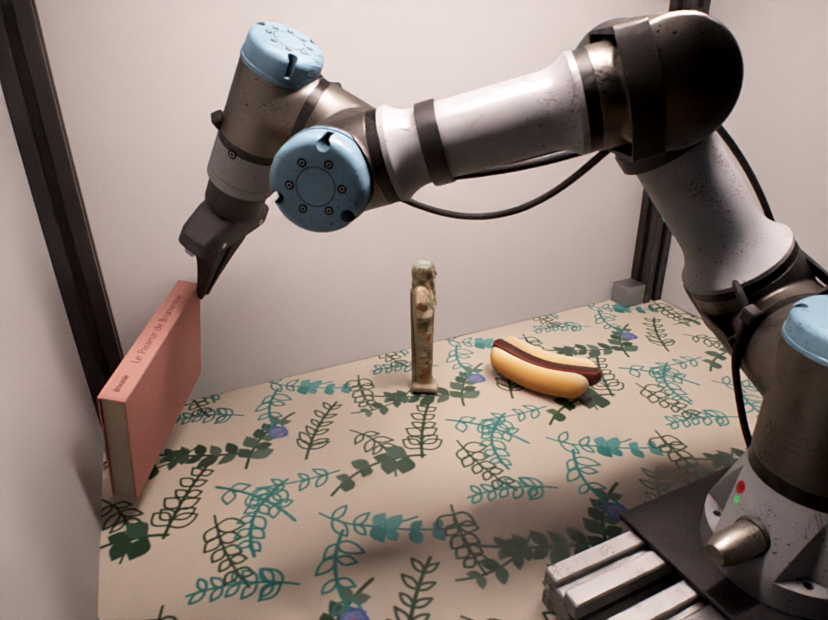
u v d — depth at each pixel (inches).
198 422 27.49
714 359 31.75
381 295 31.54
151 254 25.72
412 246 31.18
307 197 13.74
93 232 24.38
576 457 24.64
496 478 23.59
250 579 19.32
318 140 13.29
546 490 22.89
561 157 15.77
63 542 16.18
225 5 23.20
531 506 22.12
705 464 24.00
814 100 27.44
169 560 20.08
